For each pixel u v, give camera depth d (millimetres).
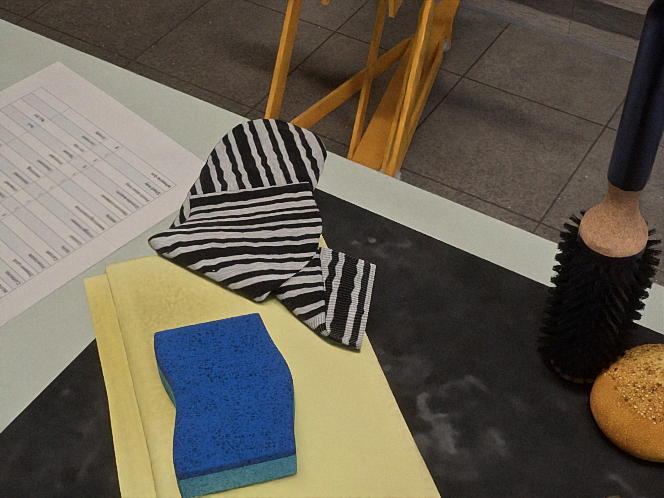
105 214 721
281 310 644
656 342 635
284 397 563
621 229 527
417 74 1468
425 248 694
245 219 696
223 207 711
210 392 566
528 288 668
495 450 583
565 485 567
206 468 533
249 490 555
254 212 704
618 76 2054
